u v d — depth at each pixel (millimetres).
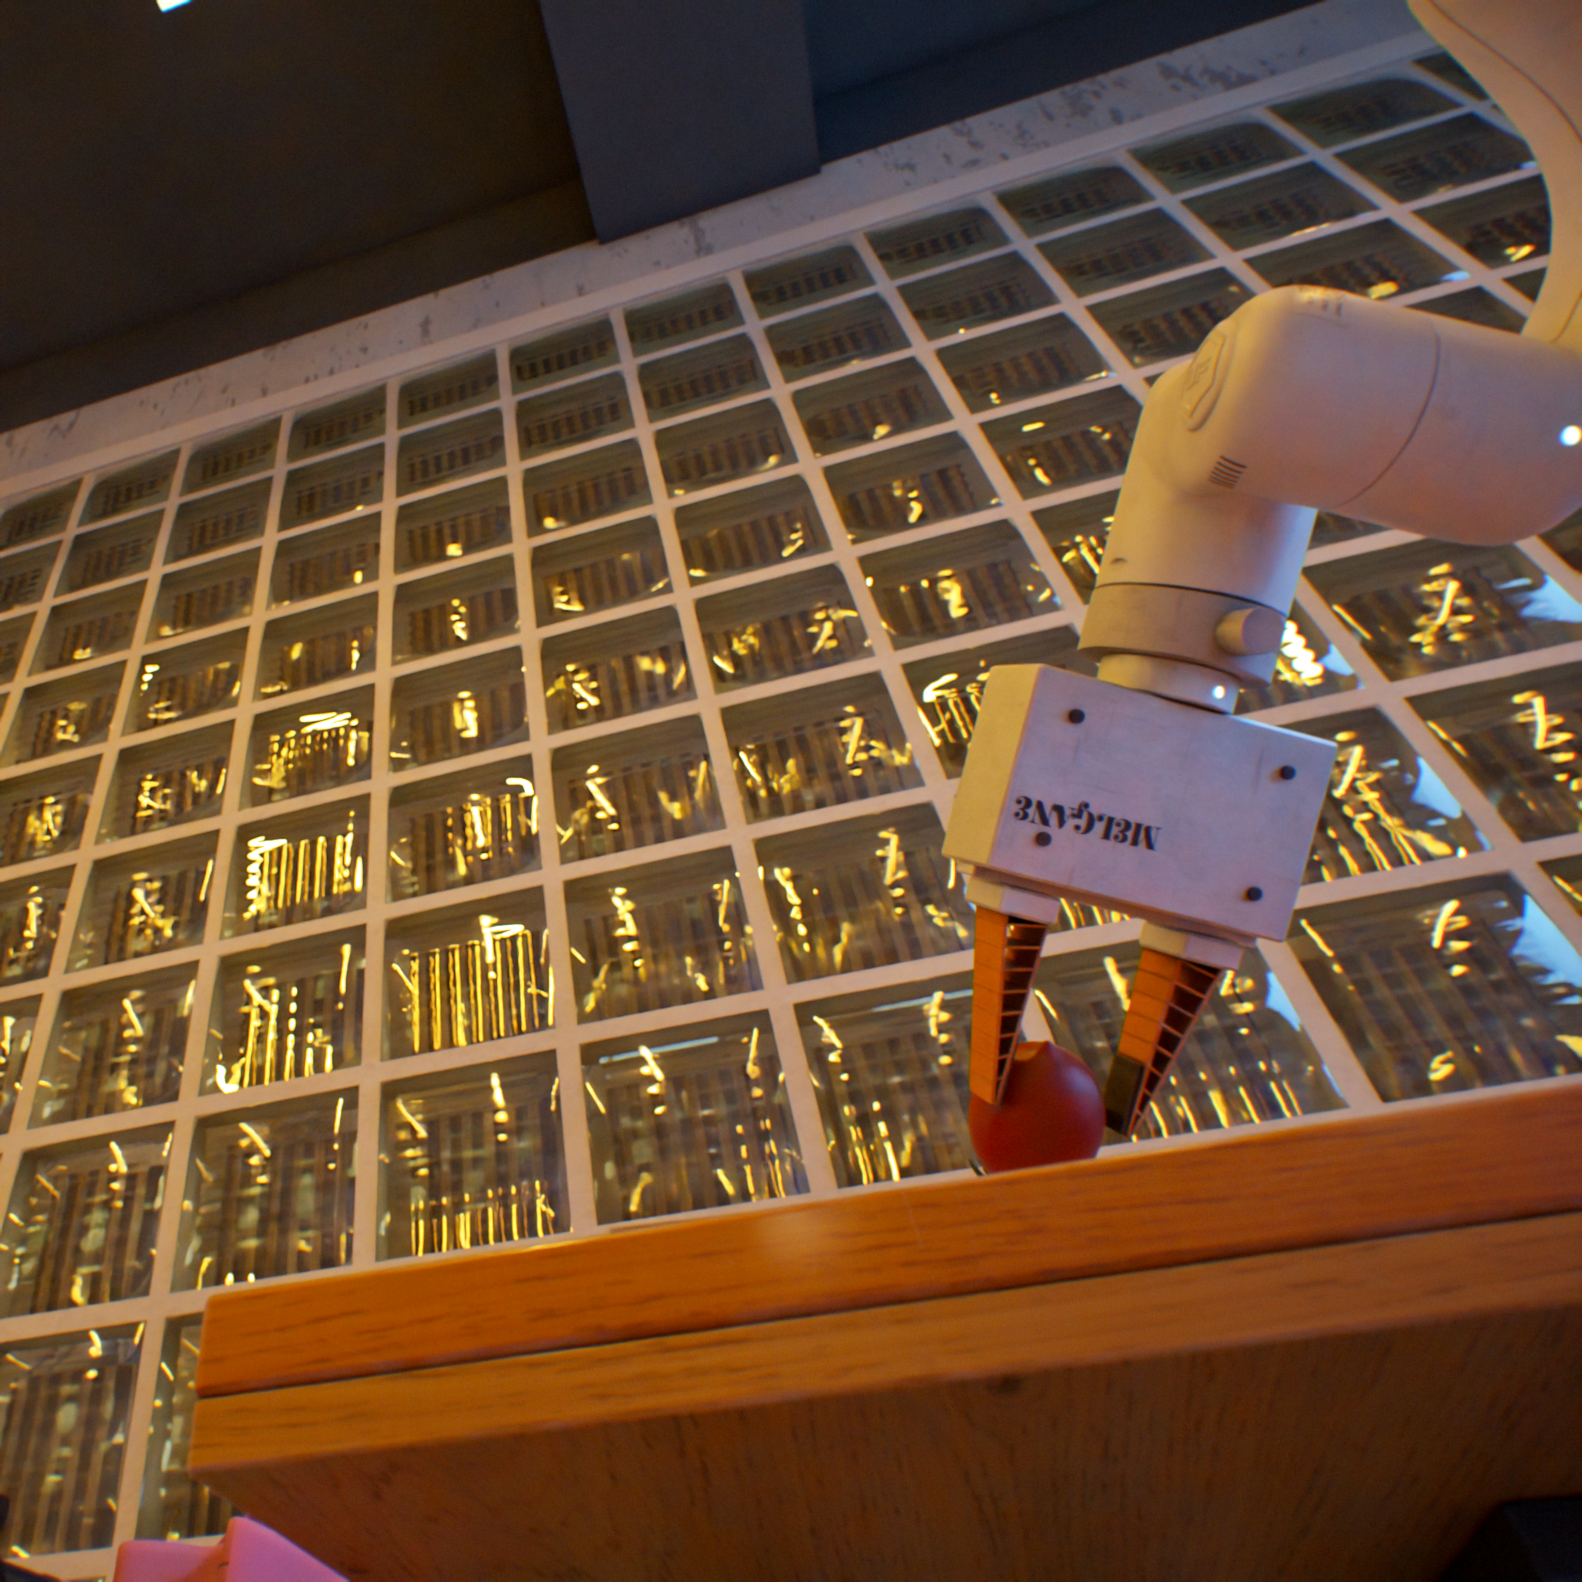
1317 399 449
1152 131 1995
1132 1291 278
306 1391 321
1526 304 1480
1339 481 466
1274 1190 282
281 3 2359
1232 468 478
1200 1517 350
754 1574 387
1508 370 446
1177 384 525
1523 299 1487
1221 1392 284
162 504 2215
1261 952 1062
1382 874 1074
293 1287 341
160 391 2531
